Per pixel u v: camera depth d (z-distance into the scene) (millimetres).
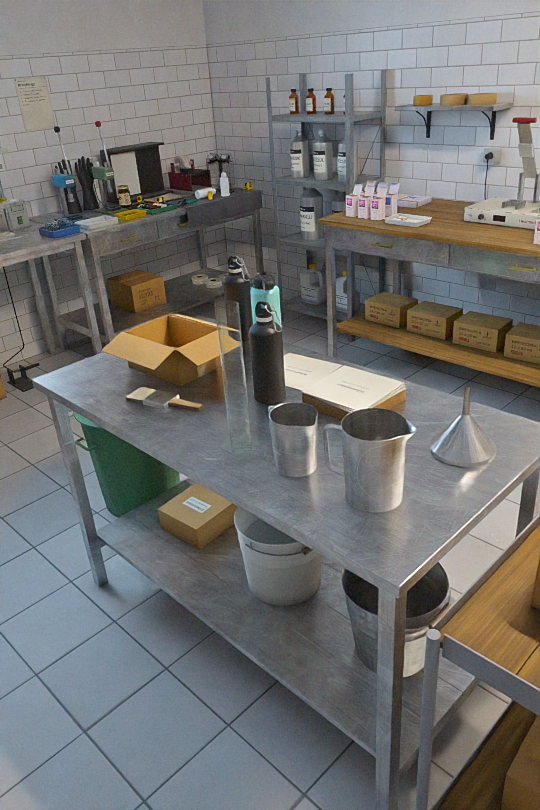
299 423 1542
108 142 4436
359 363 4048
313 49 4129
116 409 1852
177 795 1736
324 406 1737
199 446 1645
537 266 2874
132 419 1794
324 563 2169
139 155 4456
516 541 1346
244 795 1724
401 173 4015
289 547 1882
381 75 3839
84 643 2217
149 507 2504
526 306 3762
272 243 5044
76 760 1842
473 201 3753
